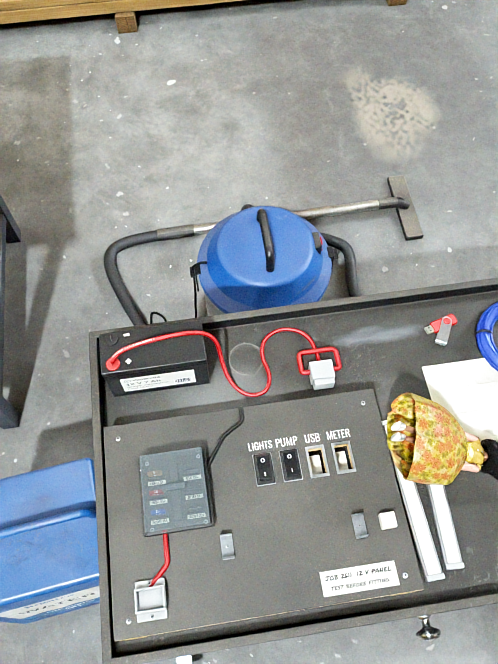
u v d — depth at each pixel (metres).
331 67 2.466
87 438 1.805
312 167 2.246
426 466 0.830
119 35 2.542
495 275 2.050
